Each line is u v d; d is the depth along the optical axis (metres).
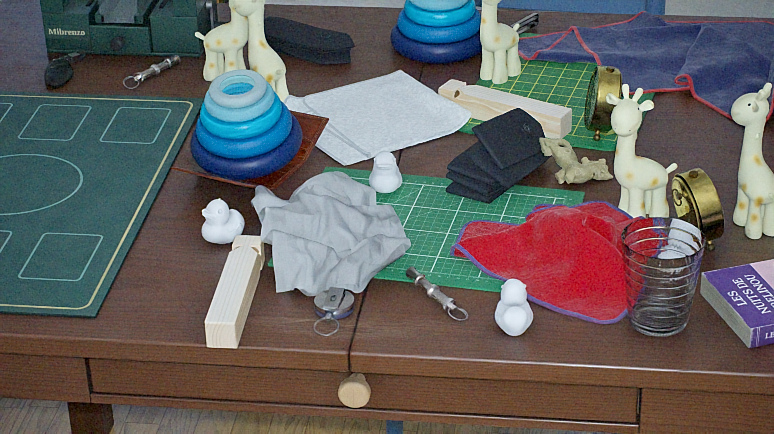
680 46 2.194
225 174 1.913
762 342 1.616
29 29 2.328
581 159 1.916
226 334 1.630
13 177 1.948
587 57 2.170
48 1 2.219
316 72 2.183
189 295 1.724
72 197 1.903
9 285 1.744
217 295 1.666
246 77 1.939
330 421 2.764
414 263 1.761
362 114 2.064
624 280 1.697
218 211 1.788
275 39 2.229
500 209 1.855
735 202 1.862
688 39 2.209
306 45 2.207
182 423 2.769
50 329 1.676
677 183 1.766
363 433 2.734
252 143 1.900
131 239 1.819
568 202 1.865
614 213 1.829
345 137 2.012
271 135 1.909
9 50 2.268
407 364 1.626
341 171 1.941
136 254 1.797
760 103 1.757
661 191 1.811
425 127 2.028
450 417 1.711
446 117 2.040
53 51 2.254
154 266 1.775
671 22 2.288
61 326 1.680
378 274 1.744
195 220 1.857
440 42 2.184
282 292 1.725
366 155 1.973
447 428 2.740
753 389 1.590
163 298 1.720
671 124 2.030
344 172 1.938
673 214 1.843
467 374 1.623
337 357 1.633
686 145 1.982
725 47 2.158
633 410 1.678
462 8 2.188
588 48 2.200
